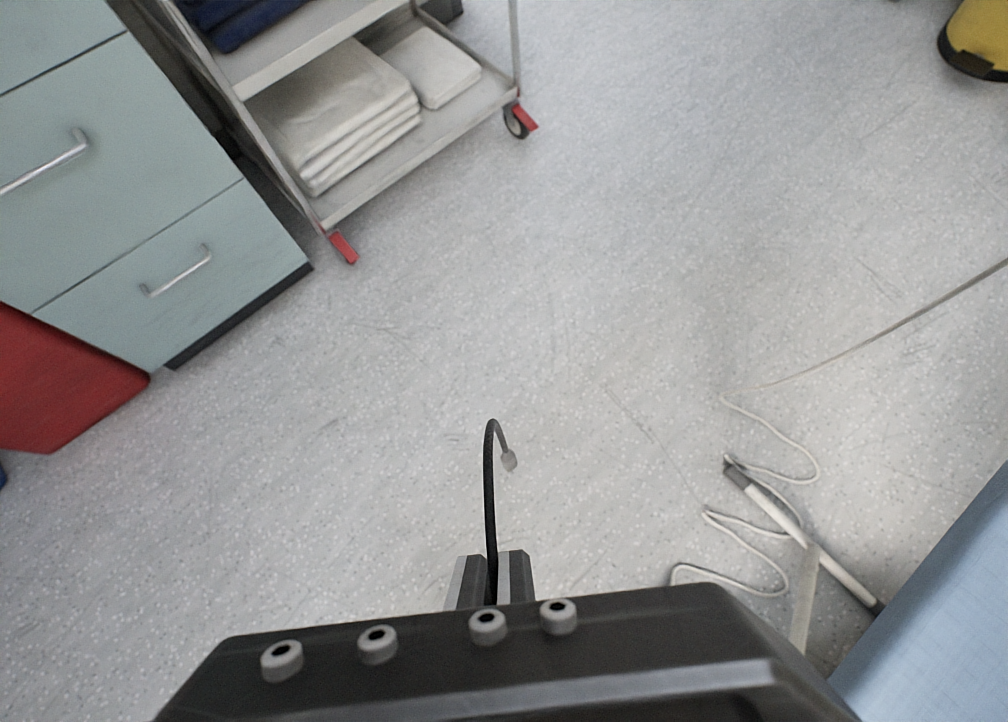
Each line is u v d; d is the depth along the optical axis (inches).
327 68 50.52
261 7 37.23
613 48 64.07
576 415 45.81
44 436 45.66
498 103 53.43
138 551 43.84
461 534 42.51
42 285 34.07
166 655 40.55
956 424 43.19
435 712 2.84
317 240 55.49
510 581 5.19
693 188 54.70
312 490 44.83
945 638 9.11
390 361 49.19
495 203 55.74
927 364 45.38
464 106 54.27
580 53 64.13
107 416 49.03
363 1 38.99
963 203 51.60
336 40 37.34
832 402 44.63
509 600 4.74
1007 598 9.28
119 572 43.29
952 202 51.74
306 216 46.69
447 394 47.46
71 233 33.06
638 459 43.90
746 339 47.50
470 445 45.42
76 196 31.81
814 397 44.91
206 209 38.06
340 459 45.74
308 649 3.45
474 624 3.34
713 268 50.69
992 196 51.68
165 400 49.26
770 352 46.83
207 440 47.34
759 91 59.50
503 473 44.25
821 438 43.49
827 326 47.44
